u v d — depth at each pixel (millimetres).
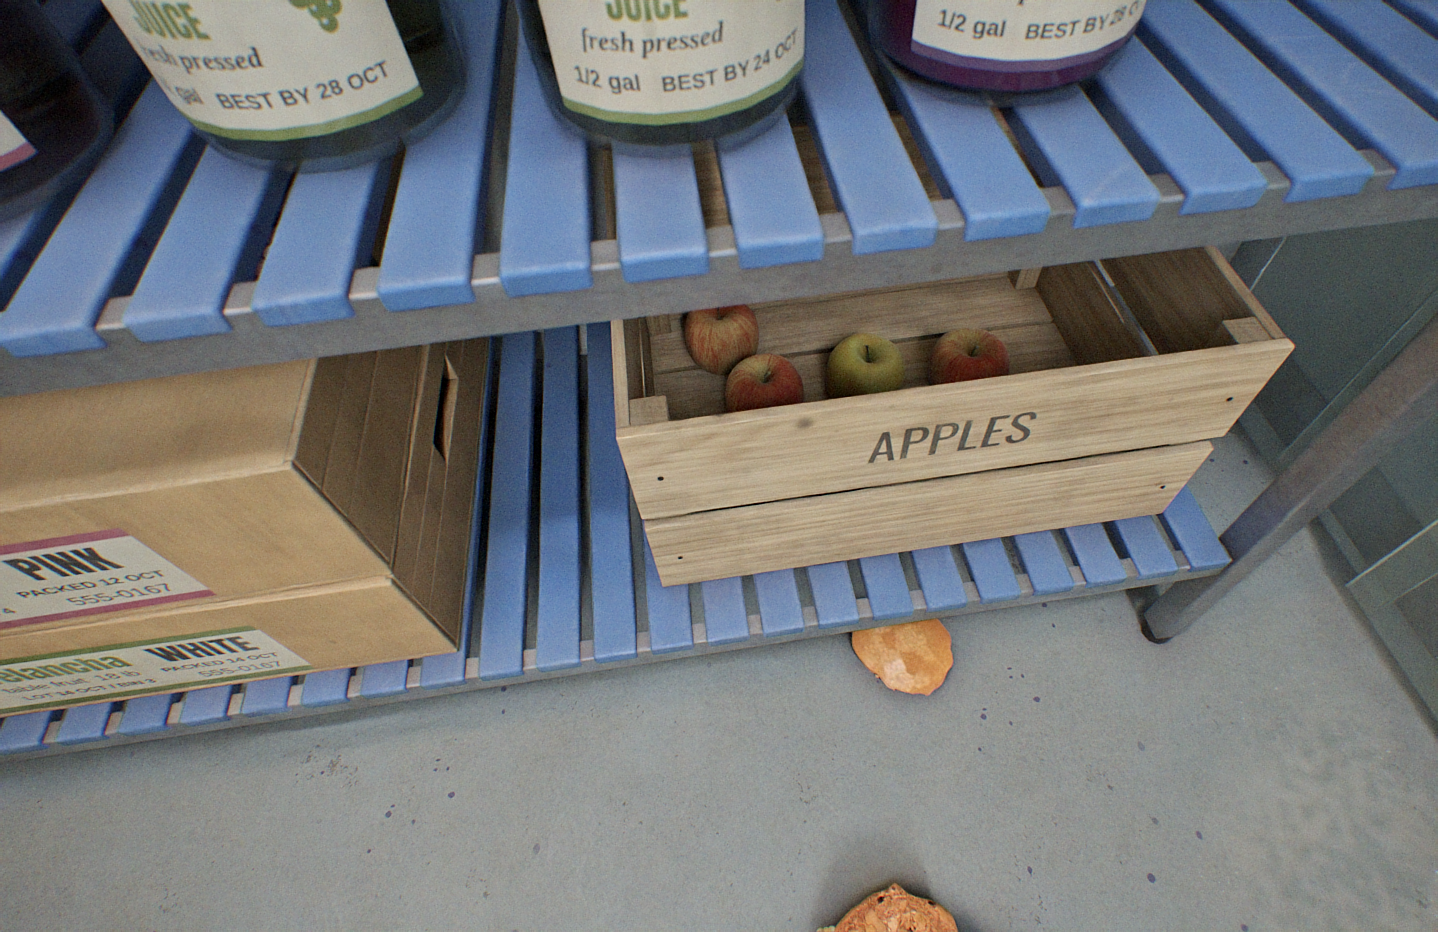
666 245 295
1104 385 497
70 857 715
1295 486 570
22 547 423
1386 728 749
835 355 702
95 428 426
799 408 476
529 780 744
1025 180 313
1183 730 753
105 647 525
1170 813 710
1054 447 552
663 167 326
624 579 652
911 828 709
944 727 762
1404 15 397
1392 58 361
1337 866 680
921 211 303
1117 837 699
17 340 279
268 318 288
